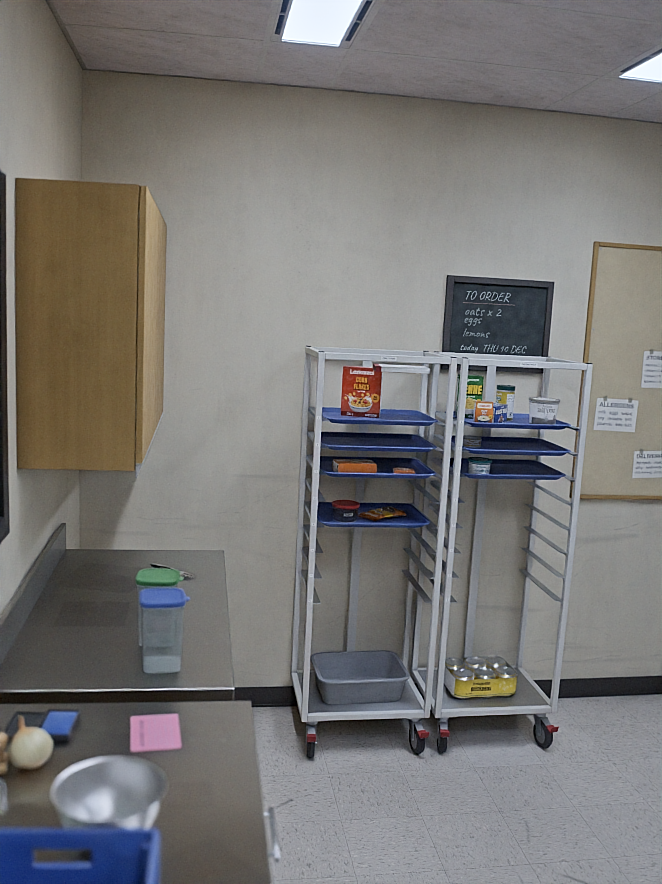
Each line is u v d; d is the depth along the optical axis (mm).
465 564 3805
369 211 3467
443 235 3531
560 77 3005
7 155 2071
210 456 3543
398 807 3041
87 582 2663
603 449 3794
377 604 3773
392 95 3396
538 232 3590
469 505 3758
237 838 1435
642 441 3817
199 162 3332
